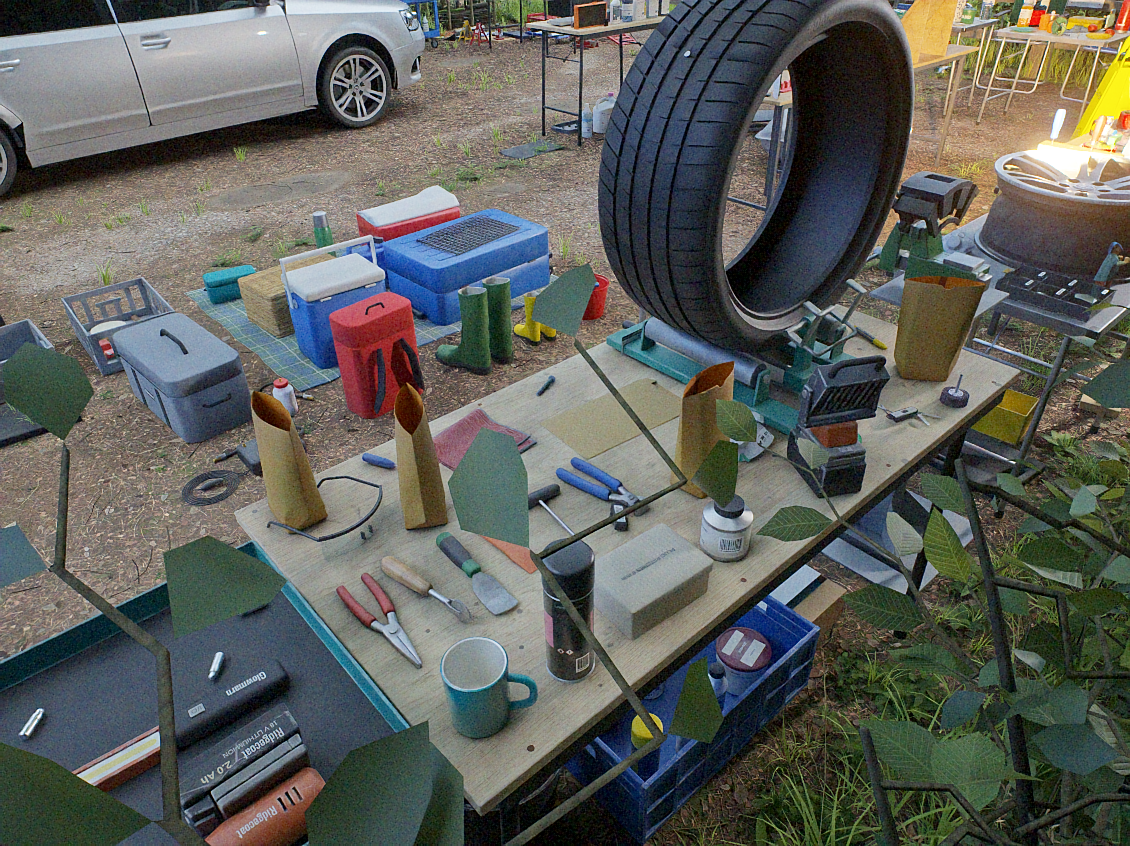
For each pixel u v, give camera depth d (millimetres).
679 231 1258
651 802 1618
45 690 971
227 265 4285
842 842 1660
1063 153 2564
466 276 3623
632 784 1582
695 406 1238
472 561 1198
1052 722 714
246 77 5919
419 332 3618
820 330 1648
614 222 1365
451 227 3856
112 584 2334
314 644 1023
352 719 929
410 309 2973
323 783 810
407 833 196
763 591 1222
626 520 1281
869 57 1395
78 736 917
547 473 1408
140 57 5413
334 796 202
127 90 5442
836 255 1612
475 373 3299
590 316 3679
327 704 947
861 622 2163
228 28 5716
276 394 3002
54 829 199
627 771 1579
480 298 3094
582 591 948
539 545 1255
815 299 1593
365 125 6727
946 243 2478
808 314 1530
